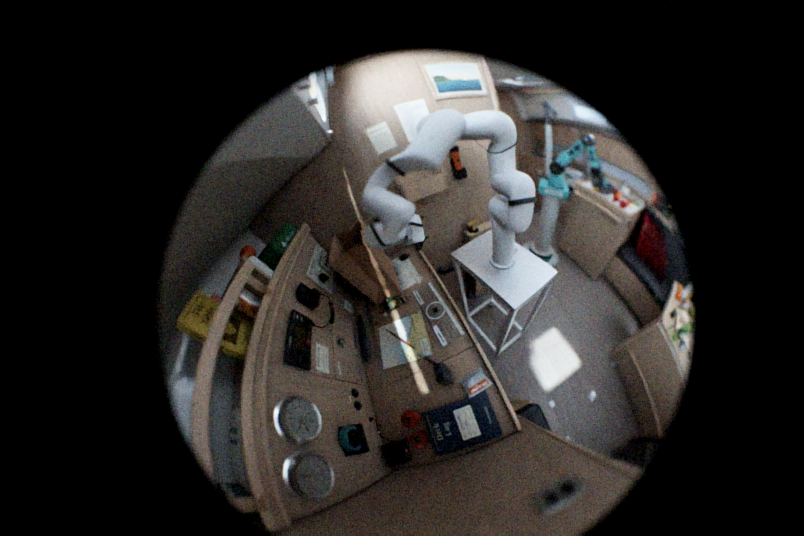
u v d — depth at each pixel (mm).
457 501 162
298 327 402
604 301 1055
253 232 487
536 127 971
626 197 456
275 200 445
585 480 65
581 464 96
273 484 104
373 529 106
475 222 941
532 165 1416
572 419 805
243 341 245
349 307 817
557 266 1428
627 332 821
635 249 661
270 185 280
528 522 59
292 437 211
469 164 640
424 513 146
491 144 249
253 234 487
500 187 339
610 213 581
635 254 661
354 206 673
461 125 180
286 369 316
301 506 120
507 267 637
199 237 89
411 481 306
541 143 1231
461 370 552
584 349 999
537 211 1922
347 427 374
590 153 327
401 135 442
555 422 859
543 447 211
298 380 338
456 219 940
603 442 559
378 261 625
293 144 164
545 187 820
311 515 117
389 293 799
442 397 529
